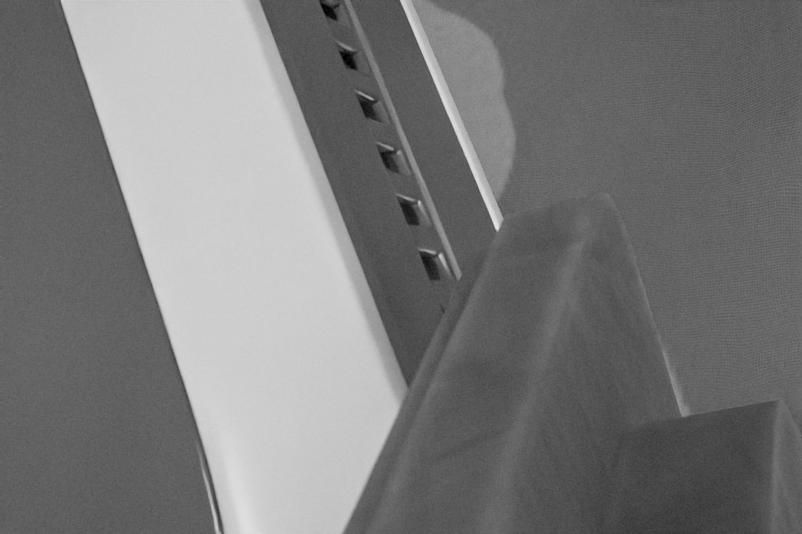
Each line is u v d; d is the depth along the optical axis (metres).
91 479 0.081
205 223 0.084
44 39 0.088
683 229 0.132
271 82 0.088
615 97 0.137
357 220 0.090
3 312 0.085
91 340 0.083
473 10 0.143
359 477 0.079
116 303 0.083
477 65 0.142
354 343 0.082
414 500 0.057
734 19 0.135
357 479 0.079
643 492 0.069
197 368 0.081
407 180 0.107
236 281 0.083
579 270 0.073
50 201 0.086
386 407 0.081
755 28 0.134
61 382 0.083
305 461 0.079
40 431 0.083
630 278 0.083
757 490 0.066
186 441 0.080
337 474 0.079
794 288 0.128
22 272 0.086
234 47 0.088
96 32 0.088
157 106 0.086
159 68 0.087
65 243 0.085
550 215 0.079
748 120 0.132
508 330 0.068
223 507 0.078
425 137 0.116
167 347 0.081
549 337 0.066
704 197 0.132
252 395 0.080
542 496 0.060
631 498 0.069
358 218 0.090
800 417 0.126
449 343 0.069
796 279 0.128
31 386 0.084
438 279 0.108
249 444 0.079
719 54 0.134
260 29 0.090
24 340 0.085
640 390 0.079
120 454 0.081
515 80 0.141
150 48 0.087
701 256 0.131
